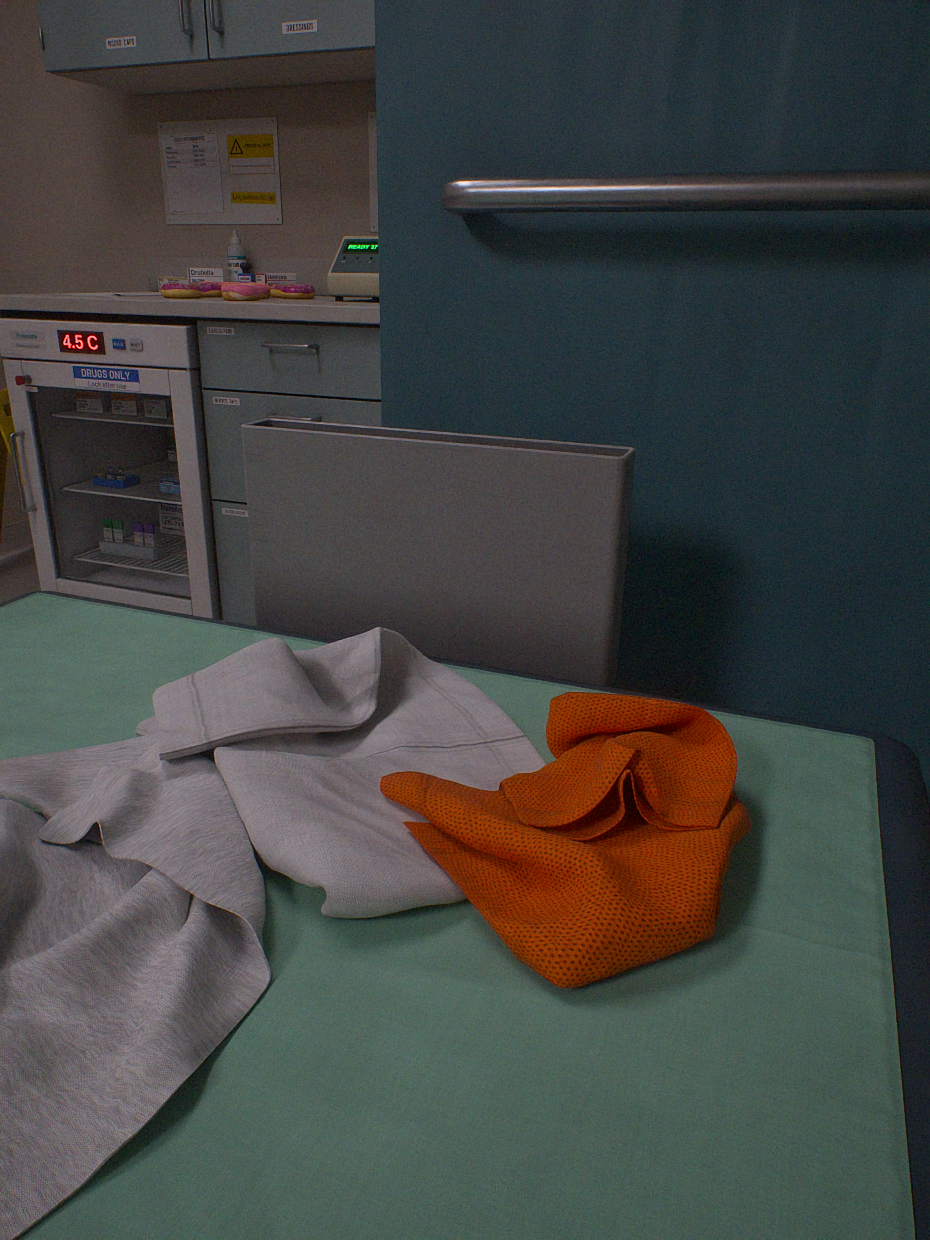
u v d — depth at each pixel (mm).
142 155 2622
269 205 2527
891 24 534
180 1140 251
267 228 2557
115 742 457
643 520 691
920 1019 297
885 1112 263
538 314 667
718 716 498
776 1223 232
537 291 662
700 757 417
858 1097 268
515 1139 253
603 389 668
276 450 609
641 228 622
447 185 615
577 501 544
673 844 355
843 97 555
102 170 2686
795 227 588
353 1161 246
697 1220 232
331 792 388
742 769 445
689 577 693
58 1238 225
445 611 604
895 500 621
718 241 607
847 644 666
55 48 2238
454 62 630
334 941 327
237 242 2520
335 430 626
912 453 608
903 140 551
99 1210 231
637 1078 273
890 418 605
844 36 545
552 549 560
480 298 679
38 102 2687
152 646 578
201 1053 273
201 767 420
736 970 316
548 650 585
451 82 635
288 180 2486
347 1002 299
